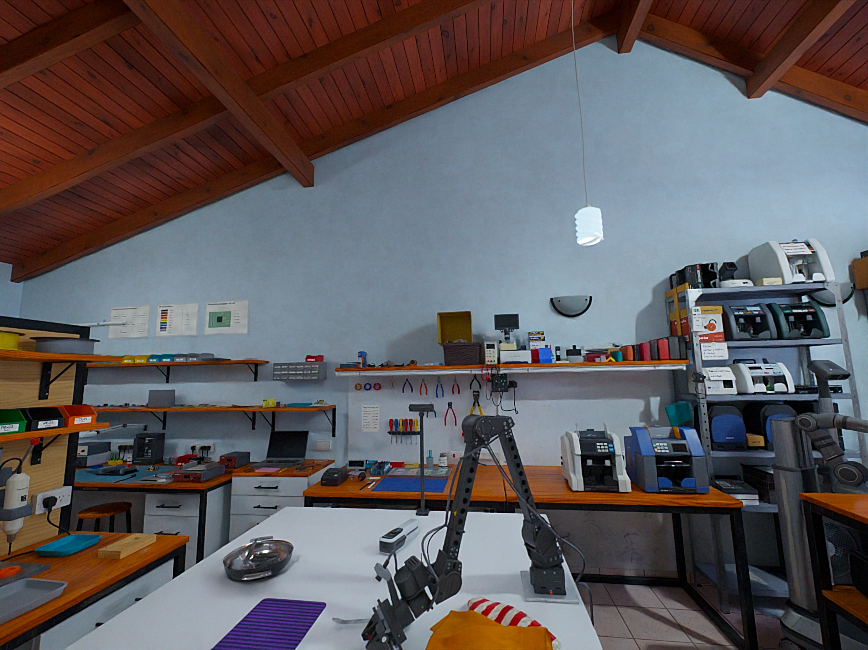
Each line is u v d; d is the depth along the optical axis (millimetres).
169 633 957
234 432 3182
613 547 2664
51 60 1999
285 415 3137
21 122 2401
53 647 1011
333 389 3107
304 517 1747
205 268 3427
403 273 3151
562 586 1075
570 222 3006
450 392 2947
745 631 1880
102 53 2185
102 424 1504
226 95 2280
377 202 3269
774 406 2371
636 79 3081
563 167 3073
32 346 1429
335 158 3383
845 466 1780
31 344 1426
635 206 2950
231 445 3170
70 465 1542
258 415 3171
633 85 3078
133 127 2683
